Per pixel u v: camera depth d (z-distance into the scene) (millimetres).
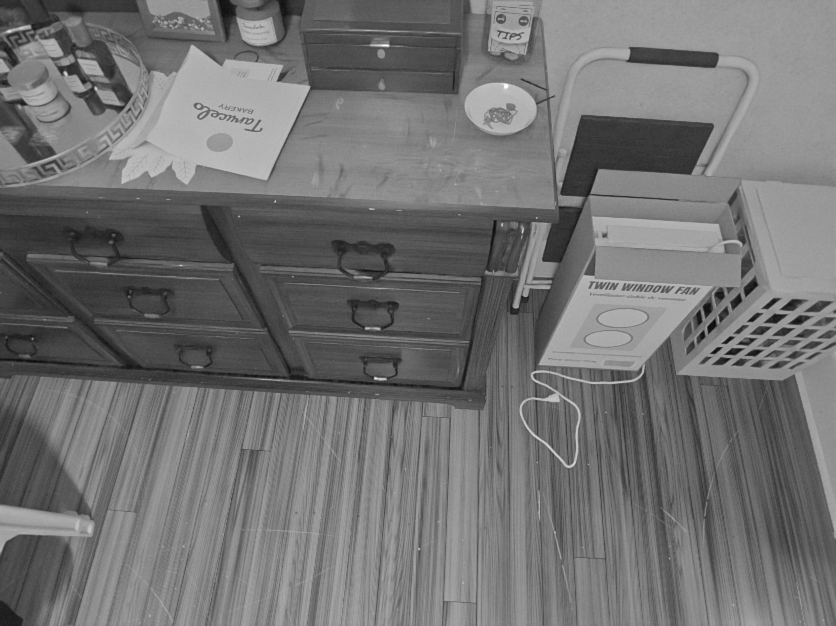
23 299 1230
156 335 1358
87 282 1142
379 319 1209
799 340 1530
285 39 986
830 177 1362
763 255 1206
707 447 1582
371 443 1583
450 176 834
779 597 1394
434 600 1393
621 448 1580
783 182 1391
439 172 838
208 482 1526
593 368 1689
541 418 1621
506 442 1587
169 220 919
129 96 903
